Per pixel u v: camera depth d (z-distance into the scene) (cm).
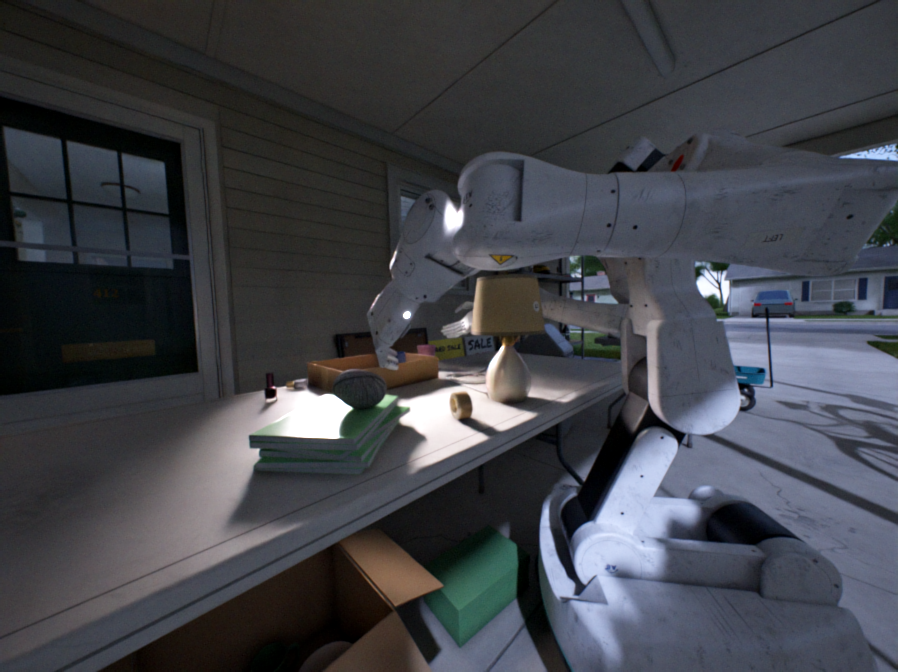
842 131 267.3
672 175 27.9
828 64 192.5
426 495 164.5
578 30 163.7
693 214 27.0
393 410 62.7
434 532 136.7
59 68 139.4
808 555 62.8
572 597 69.6
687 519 81.6
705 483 168.0
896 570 110.8
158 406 162.5
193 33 159.0
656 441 69.3
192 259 169.9
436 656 87.5
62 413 140.1
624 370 82.2
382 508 41.1
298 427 49.7
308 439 45.8
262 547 31.8
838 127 263.0
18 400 131.9
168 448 56.2
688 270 67.1
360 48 170.9
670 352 64.5
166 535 33.5
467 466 52.2
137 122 153.7
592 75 195.8
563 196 28.6
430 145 272.4
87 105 142.6
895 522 134.5
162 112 161.2
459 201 312.1
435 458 49.3
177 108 166.6
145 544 32.3
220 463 49.8
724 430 237.3
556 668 83.7
